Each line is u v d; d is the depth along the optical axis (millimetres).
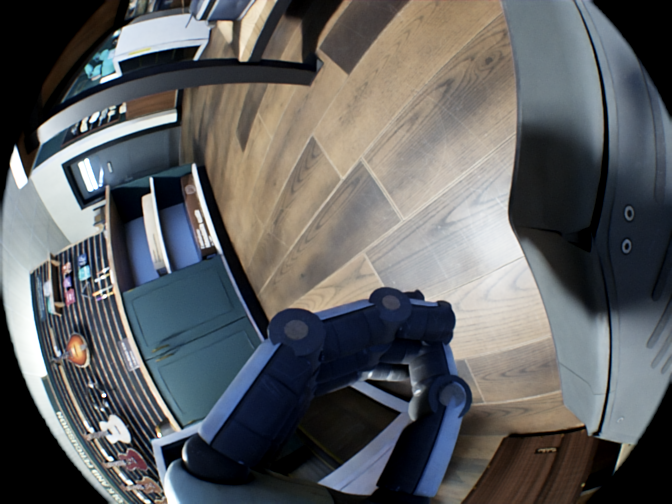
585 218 66
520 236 141
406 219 447
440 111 321
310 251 729
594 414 55
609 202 51
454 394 74
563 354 118
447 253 403
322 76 465
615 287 54
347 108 453
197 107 1461
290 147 643
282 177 721
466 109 288
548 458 185
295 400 56
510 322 337
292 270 861
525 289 305
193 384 889
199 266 1187
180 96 2084
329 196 586
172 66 246
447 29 234
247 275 1346
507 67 205
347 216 562
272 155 729
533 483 148
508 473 229
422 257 446
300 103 552
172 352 902
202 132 1421
